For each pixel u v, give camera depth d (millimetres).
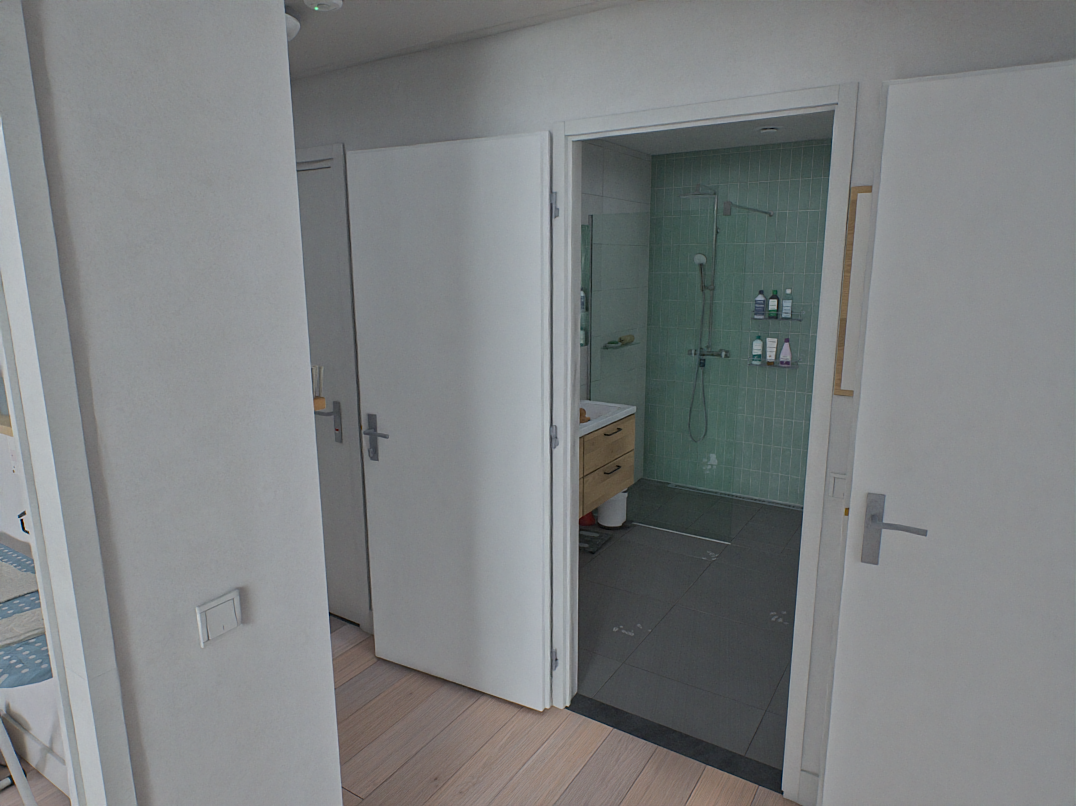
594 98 2164
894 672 1835
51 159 963
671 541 4220
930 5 1656
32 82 927
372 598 2942
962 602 1727
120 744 1124
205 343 1186
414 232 2494
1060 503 1593
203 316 1178
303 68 2711
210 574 1241
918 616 1782
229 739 1311
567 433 2458
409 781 2297
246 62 1196
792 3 1816
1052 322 1538
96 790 1127
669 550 4089
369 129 2693
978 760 1777
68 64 969
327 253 2944
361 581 3178
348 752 2435
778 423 4830
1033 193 1512
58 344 986
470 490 2589
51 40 948
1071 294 1513
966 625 1733
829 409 1934
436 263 2474
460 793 2244
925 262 1631
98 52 999
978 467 1657
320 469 3224
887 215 1650
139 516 1121
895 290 1671
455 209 2395
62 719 1122
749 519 4581
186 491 1185
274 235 1279
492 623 2657
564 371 2396
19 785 1881
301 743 1465
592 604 3453
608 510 4380
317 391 3138
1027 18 1563
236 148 1197
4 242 959
